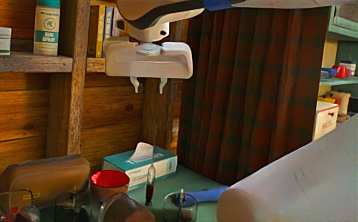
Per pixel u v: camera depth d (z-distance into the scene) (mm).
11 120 991
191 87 1268
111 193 830
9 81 971
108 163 989
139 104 1355
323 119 1682
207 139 1169
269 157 996
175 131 1319
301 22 920
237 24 1071
